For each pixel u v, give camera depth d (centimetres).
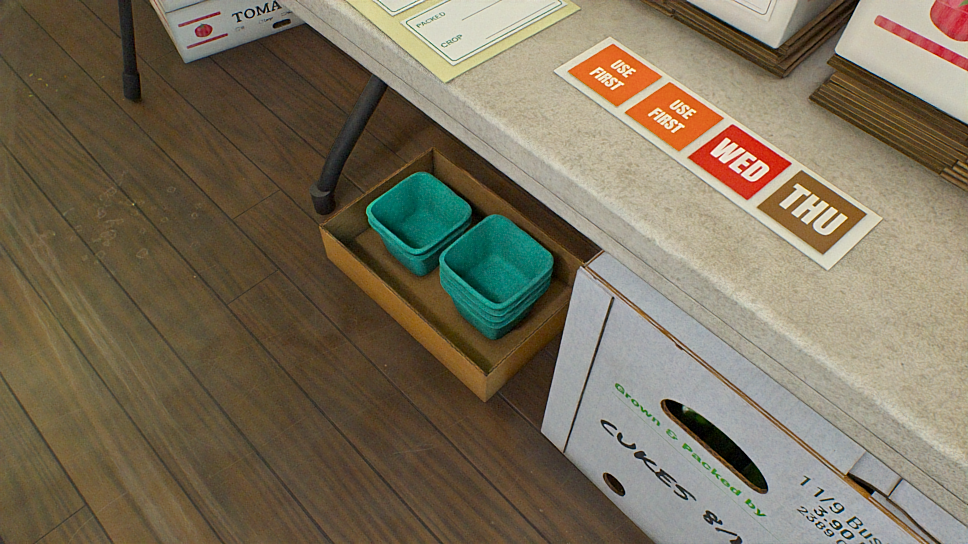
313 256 96.4
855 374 33.2
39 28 122.4
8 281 93.3
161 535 75.6
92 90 114.0
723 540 63.1
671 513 68.1
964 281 36.2
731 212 38.5
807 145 41.4
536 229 91.0
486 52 45.4
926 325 34.7
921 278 36.2
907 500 44.1
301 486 78.8
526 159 42.3
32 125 109.4
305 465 80.2
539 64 45.0
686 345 50.6
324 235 90.9
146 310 91.2
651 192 39.2
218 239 97.7
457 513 77.4
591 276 54.3
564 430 76.2
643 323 52.6
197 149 107.1
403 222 96.2
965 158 38.3
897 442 33.3
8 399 84.0
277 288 93.4
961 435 31.5
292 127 110.0
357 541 75.6
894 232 37.9
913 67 36.6
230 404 84.1
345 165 105.8
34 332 89.1
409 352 88.4
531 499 78.4
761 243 37.3
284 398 84.7
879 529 45.6
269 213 100.4
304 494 78.3
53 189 102.3
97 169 104.5
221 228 98.8
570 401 70.5
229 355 87.8
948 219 38.4
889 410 32.6
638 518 75.3
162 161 105.6
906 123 39.5
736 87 44.1
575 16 47.8
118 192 102.1
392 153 107.3
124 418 82.9
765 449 50.0
